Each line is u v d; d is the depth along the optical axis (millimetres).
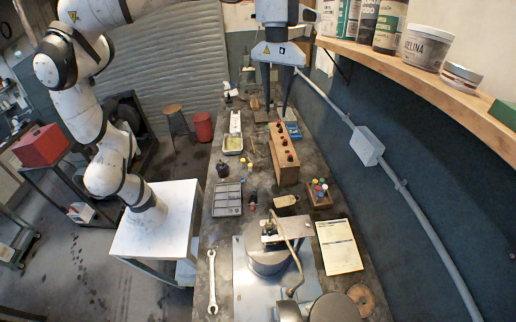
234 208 723
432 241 270
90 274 1165
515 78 105
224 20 1863
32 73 1693
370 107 507
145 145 2690
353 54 298
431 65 192
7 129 2189
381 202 486
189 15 1744
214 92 2463
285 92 371
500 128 78
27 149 767
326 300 245
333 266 517
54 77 201
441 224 265
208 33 1917
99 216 1664
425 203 314
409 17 276
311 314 232
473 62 167
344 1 346
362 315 373
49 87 211
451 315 192
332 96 766
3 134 2235
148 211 606
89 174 367
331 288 465
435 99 147
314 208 684
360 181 607
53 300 902
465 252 198
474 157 194
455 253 220
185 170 2190
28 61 1553
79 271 1165
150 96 2376
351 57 307
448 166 252
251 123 1229
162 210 675
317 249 571
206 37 1948
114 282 1149
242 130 1168
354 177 649
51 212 1660
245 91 1651
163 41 1900
